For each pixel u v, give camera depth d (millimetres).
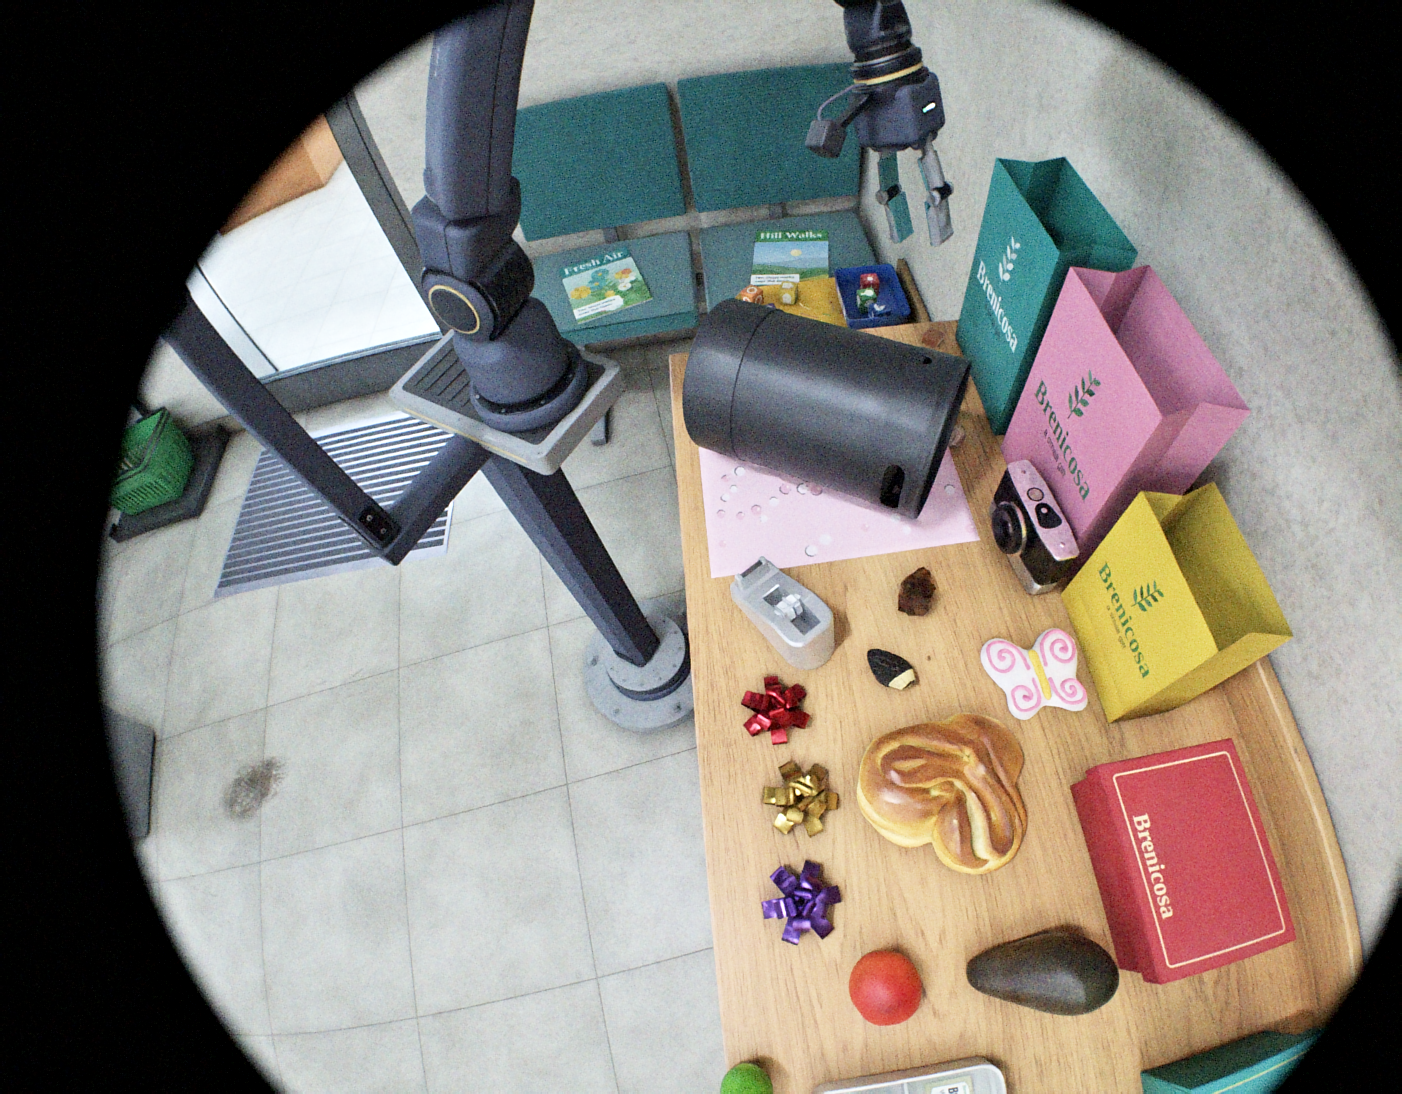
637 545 1741
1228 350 498
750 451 619
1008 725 557
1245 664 441
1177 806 447
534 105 1369
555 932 1307
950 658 588
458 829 1415
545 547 985
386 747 1513
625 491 1828
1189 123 456
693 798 1424
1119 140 568
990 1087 429
